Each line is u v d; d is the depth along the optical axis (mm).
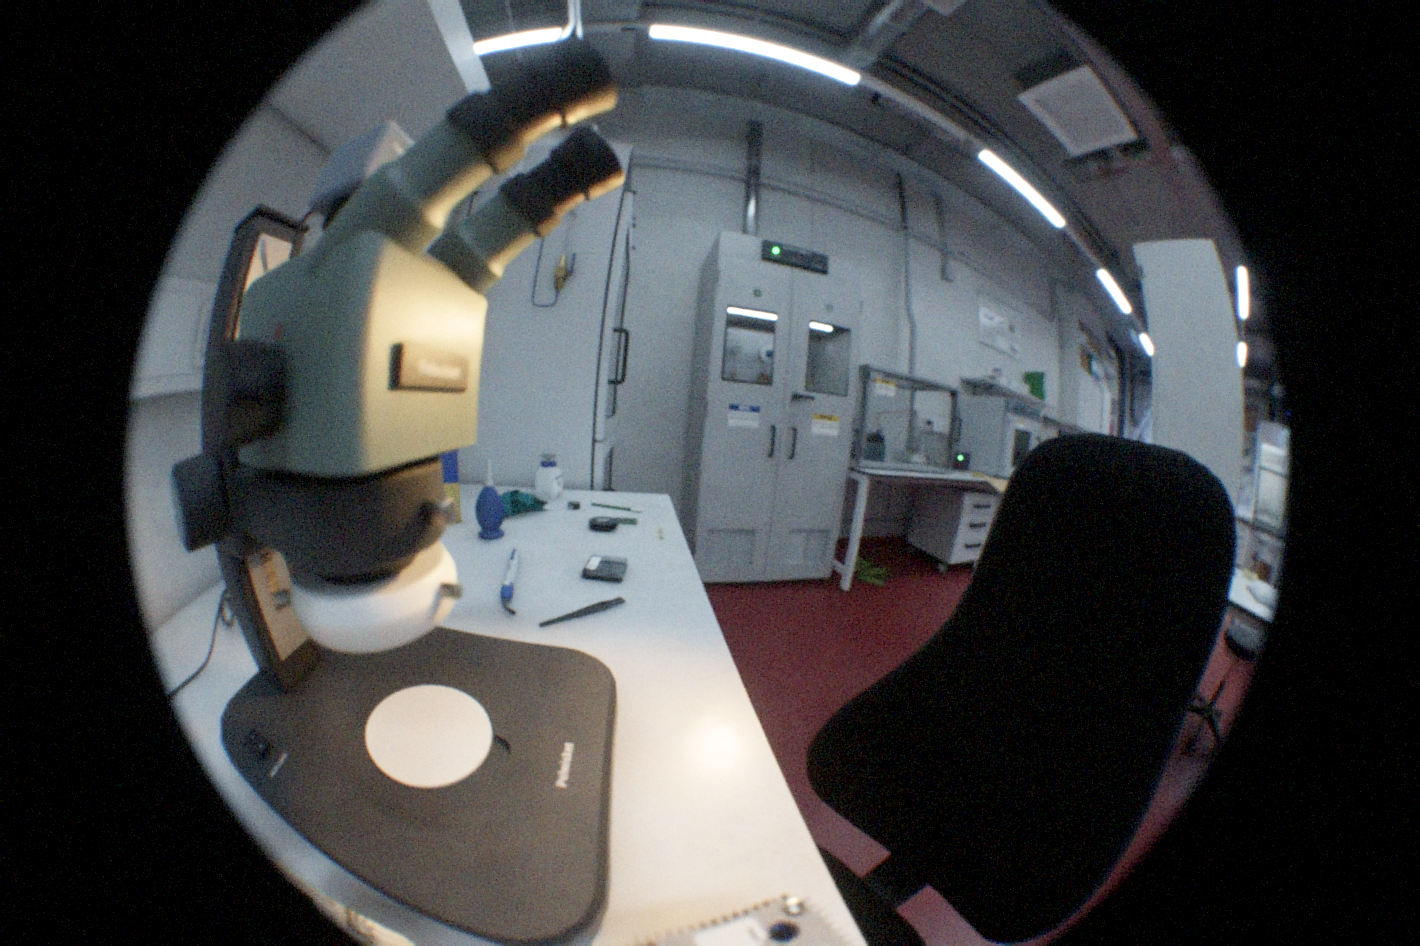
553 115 77
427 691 179
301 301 58
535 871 83
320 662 148
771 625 1694
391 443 95
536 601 397
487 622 332
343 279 61
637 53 1390
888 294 2529
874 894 193
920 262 2533
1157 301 382
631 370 2296
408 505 113
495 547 529
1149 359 2889
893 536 2923
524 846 96
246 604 82
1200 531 66
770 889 103
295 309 58
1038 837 84
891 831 220
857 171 2280
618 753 205
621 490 2423
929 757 216
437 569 137
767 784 186
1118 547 137
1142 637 97
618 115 1862
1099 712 106
